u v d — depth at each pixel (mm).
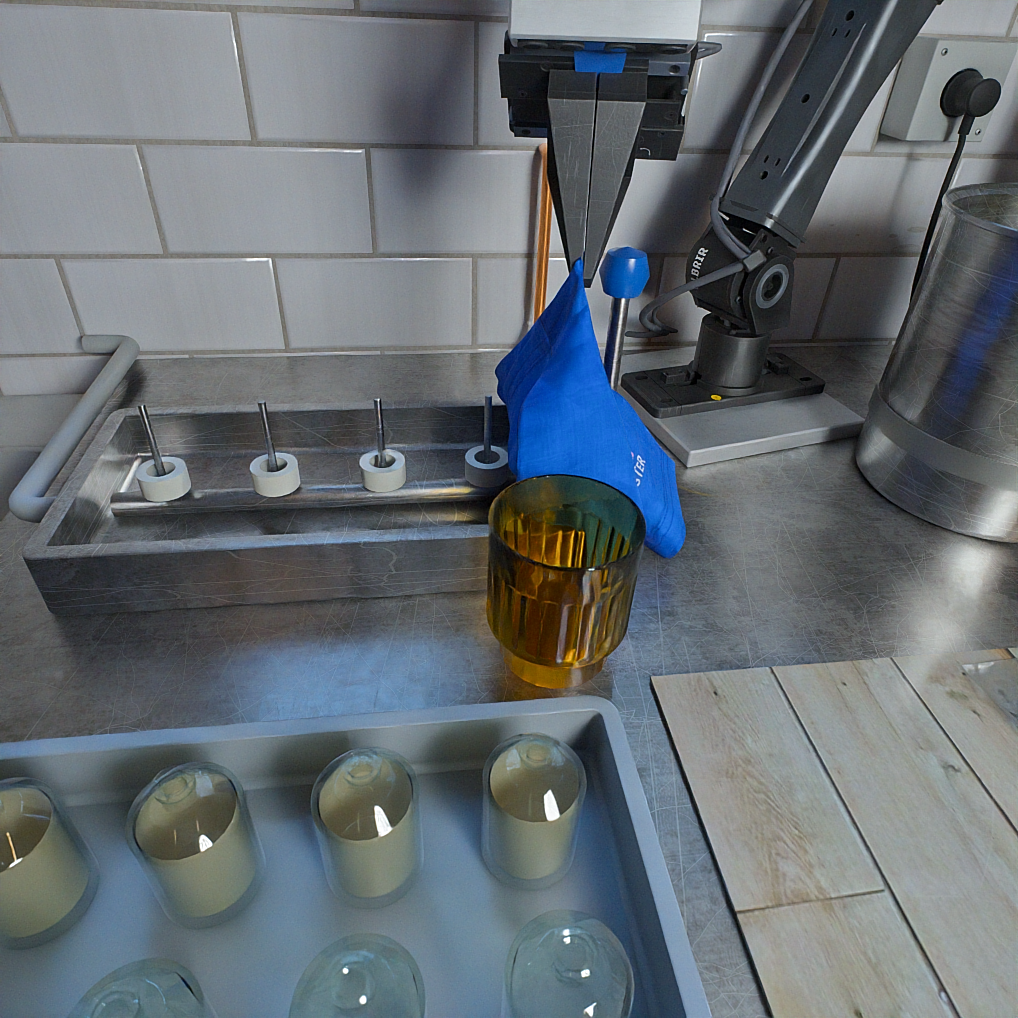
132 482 538
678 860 334
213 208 668
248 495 503
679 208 723
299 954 292
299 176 661
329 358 750
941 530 548
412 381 715
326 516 514
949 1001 288
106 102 607
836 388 738
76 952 290
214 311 725
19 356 728
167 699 395
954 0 643
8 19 566
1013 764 378
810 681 418
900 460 553
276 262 704
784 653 440
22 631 431
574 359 407
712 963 299
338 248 704
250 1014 275
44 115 607
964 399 497
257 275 709
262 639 433
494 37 615
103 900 306
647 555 511
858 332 835
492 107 647
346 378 714
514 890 316
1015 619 472
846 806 355
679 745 380
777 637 451
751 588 487
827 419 649
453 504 531
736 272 580
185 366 722
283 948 294
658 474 496
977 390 489
